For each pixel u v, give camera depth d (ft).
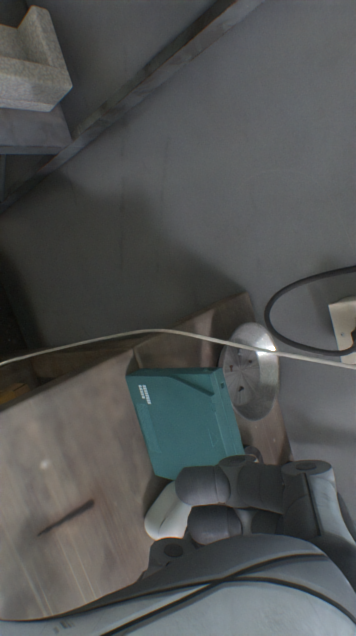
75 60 1.954
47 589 0.915
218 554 0.210
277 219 1.522
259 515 0.455
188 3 1.472
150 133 1.794
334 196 1.355
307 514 0.290
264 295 1.677
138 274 2.178
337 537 0.253
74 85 2.017
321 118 1.301
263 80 1.384
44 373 2.655
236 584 0.190
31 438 0.924
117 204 2.101
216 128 1.566
